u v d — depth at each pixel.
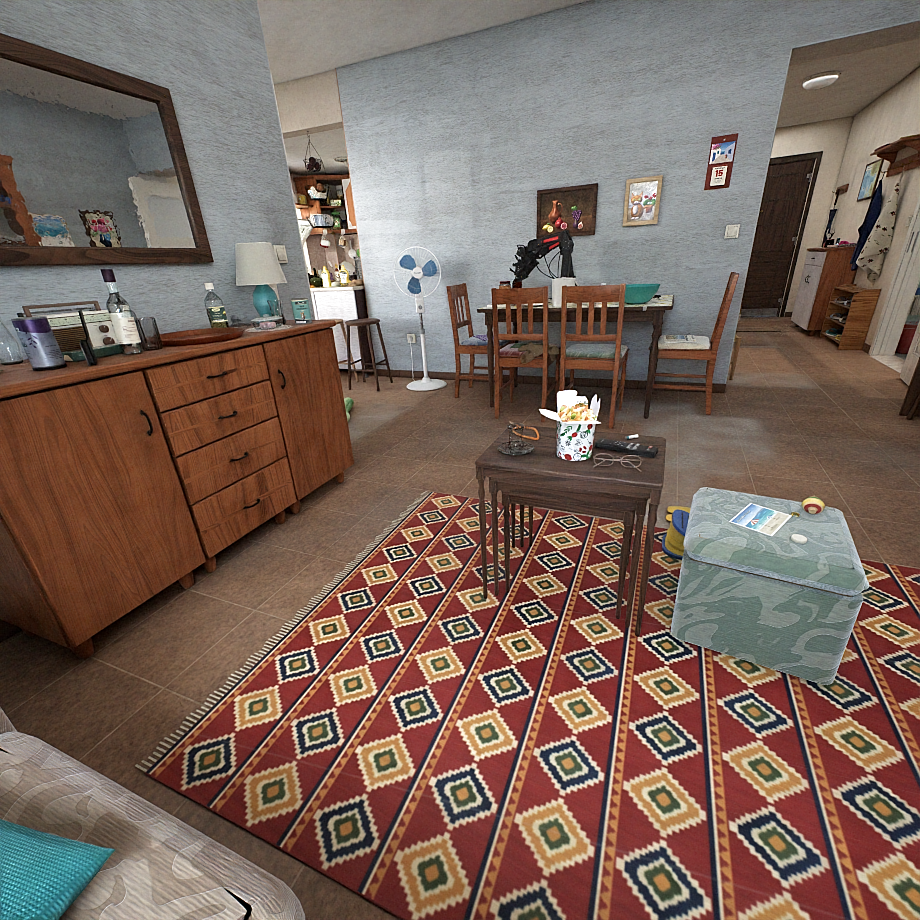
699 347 3.061
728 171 3.130
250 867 0.558
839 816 0.945
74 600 1.332
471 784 1.029
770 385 3.779
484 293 4.100
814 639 1.159
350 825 0.969
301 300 2.047
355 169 4.131
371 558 1.834
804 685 1.218
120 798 0.636
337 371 2.265
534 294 2.919
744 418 3.101
